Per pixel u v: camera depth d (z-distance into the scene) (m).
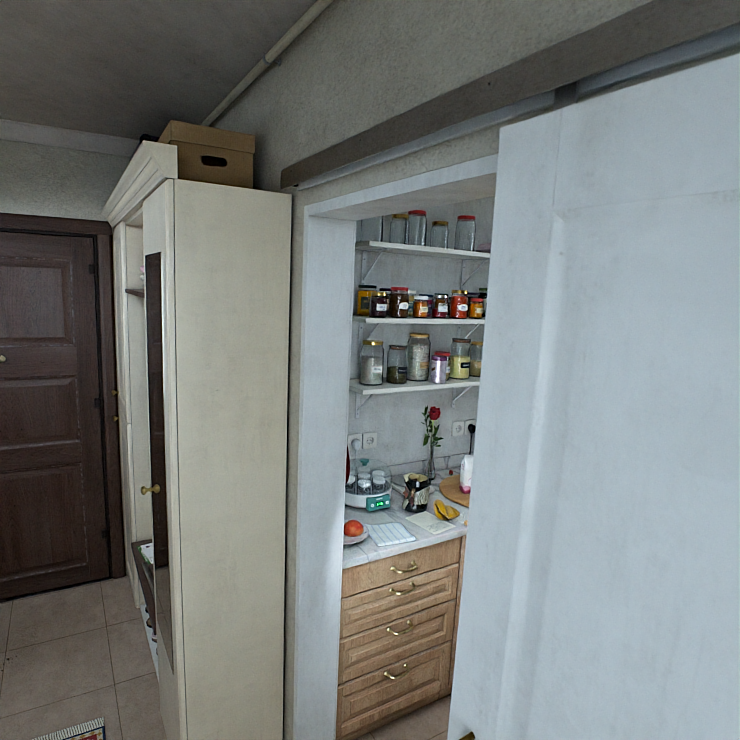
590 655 0.644
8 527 2.780
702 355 0.514
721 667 0.508
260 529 1.644
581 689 0.658
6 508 2.760
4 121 2.409
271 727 1.800
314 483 1.604
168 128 1.565
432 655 2.133
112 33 1.519
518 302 0.721
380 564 1.897
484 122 0.818
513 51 0.773
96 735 2.003
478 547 0.816
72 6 1.364
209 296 1.437
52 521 2.892
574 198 0.633
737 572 0.493
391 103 1.062
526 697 0.745
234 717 1.713
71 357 2.805
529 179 0.692
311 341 1.515
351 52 1.193
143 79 1.878
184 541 1.519
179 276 1.386
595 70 0.589
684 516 0.536
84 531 2.995
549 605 0.699
